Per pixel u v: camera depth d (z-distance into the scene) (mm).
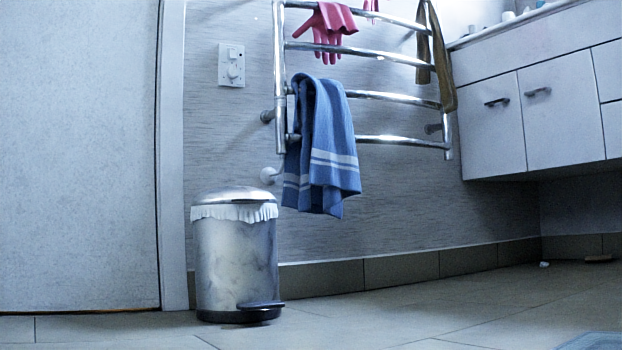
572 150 1333
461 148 1726
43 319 1009
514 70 1531
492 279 1496
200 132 1303
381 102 1602
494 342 730
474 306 1069
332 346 808
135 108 1228
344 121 1319
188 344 840
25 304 1038
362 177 1534
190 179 1277
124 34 1230
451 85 1544
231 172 1333
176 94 1269
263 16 1430
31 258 1061
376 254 1529
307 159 1314
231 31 1376
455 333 827
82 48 1172
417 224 1620
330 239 1456
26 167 1078
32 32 1108
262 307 1005
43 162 1101
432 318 983
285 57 1450
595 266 1482
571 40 1322
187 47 1308
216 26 1355
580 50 1308
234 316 1037
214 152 1316
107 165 1179
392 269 1540
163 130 1243
